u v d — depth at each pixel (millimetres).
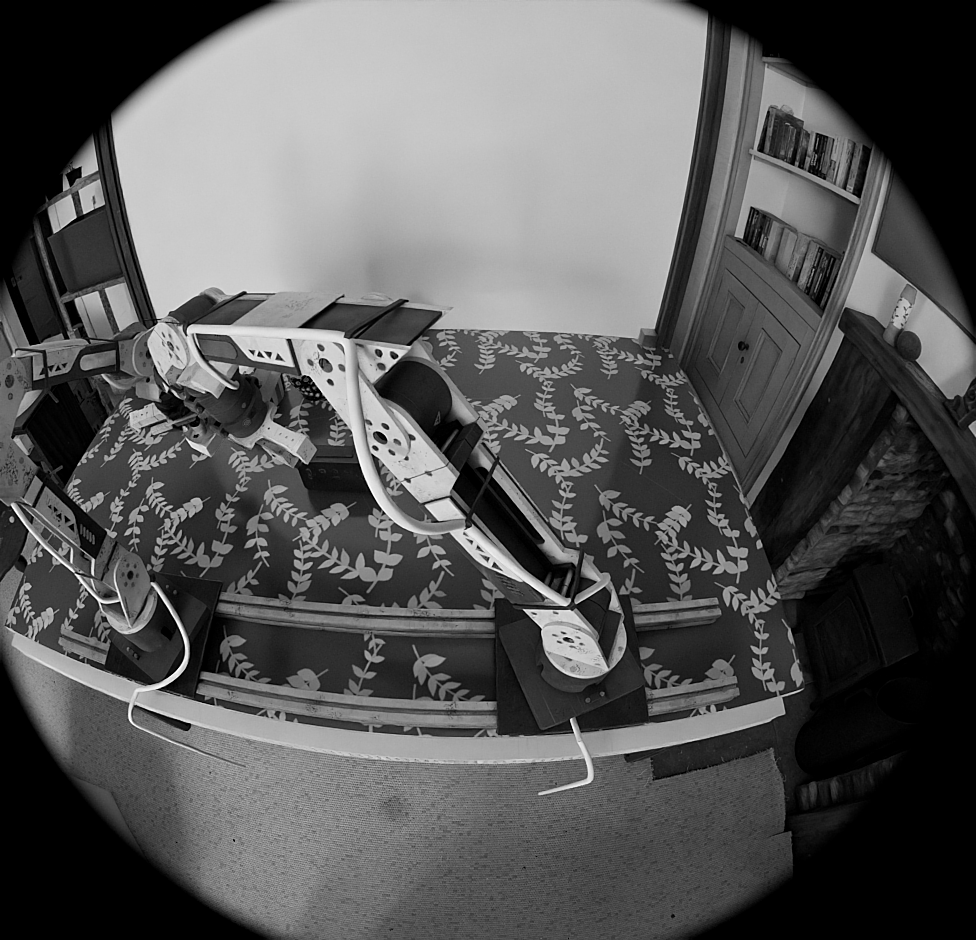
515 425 878
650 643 583
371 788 1033
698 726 496
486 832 958
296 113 679
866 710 787
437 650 577
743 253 1512
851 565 1296
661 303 1043
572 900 796
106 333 1920
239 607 566
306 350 283
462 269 997
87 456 795
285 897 743
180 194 768
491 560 369
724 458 837
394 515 247
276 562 655
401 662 563
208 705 495
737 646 570
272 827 902
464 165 806
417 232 923
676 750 1106
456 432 356
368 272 993
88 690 1058
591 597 420
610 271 991
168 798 882
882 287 800
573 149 772
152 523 686
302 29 521
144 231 817
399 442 311
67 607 541
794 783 951
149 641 463
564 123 727
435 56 611
